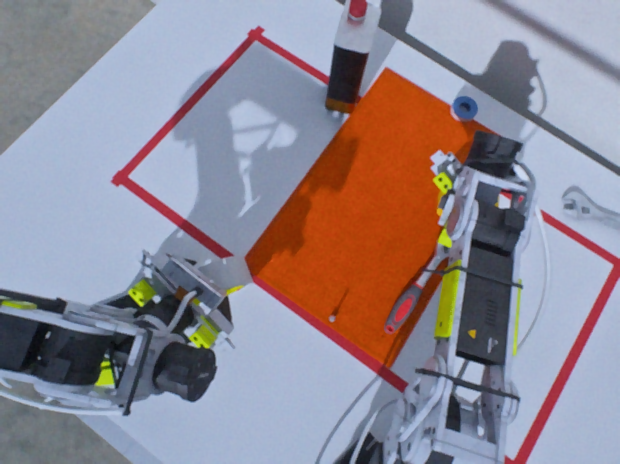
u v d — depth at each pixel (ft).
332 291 2.458
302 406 2.288
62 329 1.263
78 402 2.248
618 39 2.212
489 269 1.375
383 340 2.397
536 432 2.308
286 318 2.411
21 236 2.466
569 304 2.513
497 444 1.156
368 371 2.354
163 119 2.716
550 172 2.747
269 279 2.459
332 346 2.381
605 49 2.298
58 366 1.208
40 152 2.614
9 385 1.400
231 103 2.771
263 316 2.408
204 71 2.827
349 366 2.356
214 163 2.650
